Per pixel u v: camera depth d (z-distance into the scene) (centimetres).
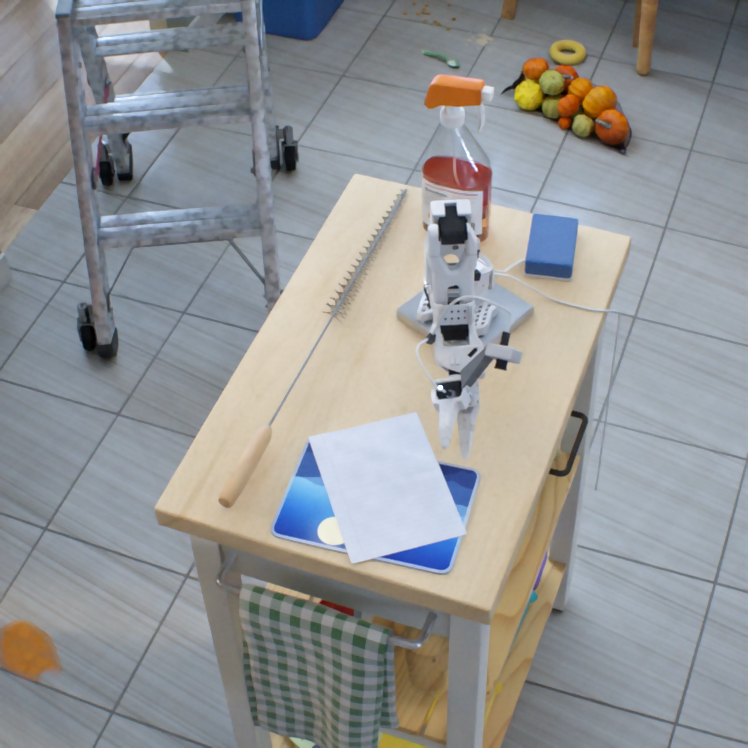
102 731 256.0
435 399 177.1
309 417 187.1
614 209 351.2
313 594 185.7
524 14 413.4
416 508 176.0
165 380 316.0
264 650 185.7
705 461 295.3
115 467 299.2
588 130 367.5
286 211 354.1
